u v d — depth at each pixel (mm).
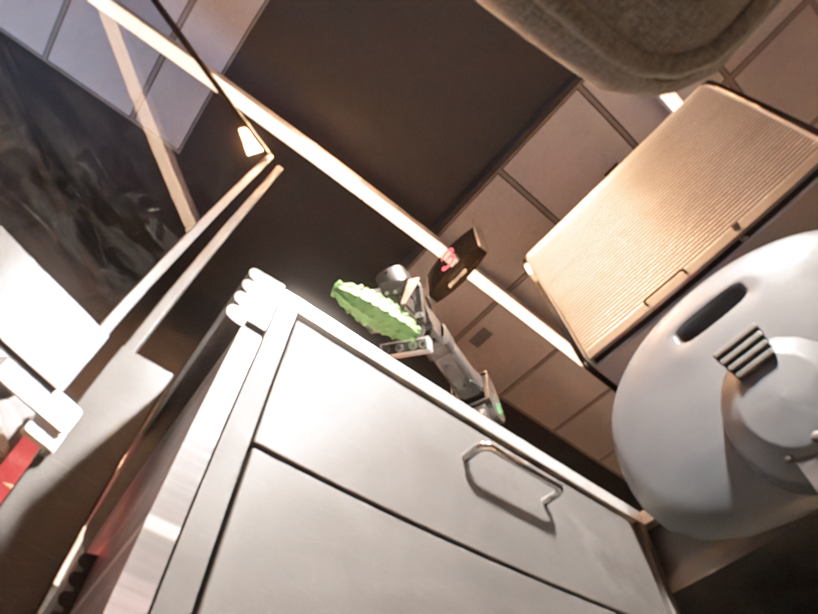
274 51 2354
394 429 428
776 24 2130
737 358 529
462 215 2749
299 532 287
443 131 2571
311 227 2883
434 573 334
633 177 1591
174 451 291
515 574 389
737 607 577
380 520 337
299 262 3011
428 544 350
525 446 556
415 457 420
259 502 284
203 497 259
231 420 310
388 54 2363
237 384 335
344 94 2472
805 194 1123
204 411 300
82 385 2127
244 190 2760
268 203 2803
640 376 684
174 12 2242
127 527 287
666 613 510
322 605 262
